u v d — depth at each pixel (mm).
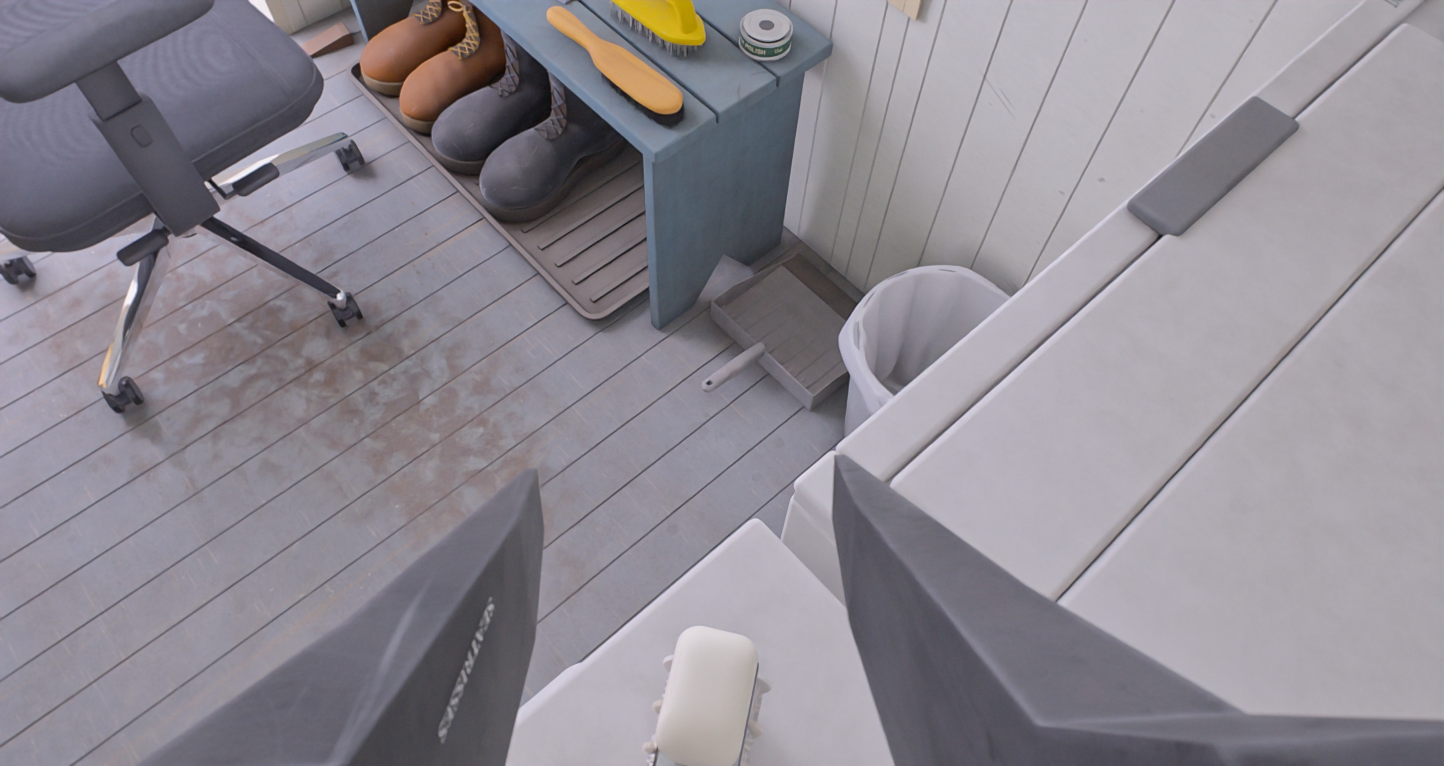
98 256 1637
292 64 1305
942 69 1208
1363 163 583
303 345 1559
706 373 1561
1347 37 657
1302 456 475
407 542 1391
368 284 1628
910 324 1419
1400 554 449
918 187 1378
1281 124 592
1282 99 622
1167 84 979
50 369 1518
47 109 1210
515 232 1694
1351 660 422
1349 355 508
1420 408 492
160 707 1260
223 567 1361
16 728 1240
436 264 1655
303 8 1925
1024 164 1194
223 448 1458
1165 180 563
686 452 1485
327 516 1407
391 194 1734
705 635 298
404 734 79
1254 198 564
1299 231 552
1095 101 1059
